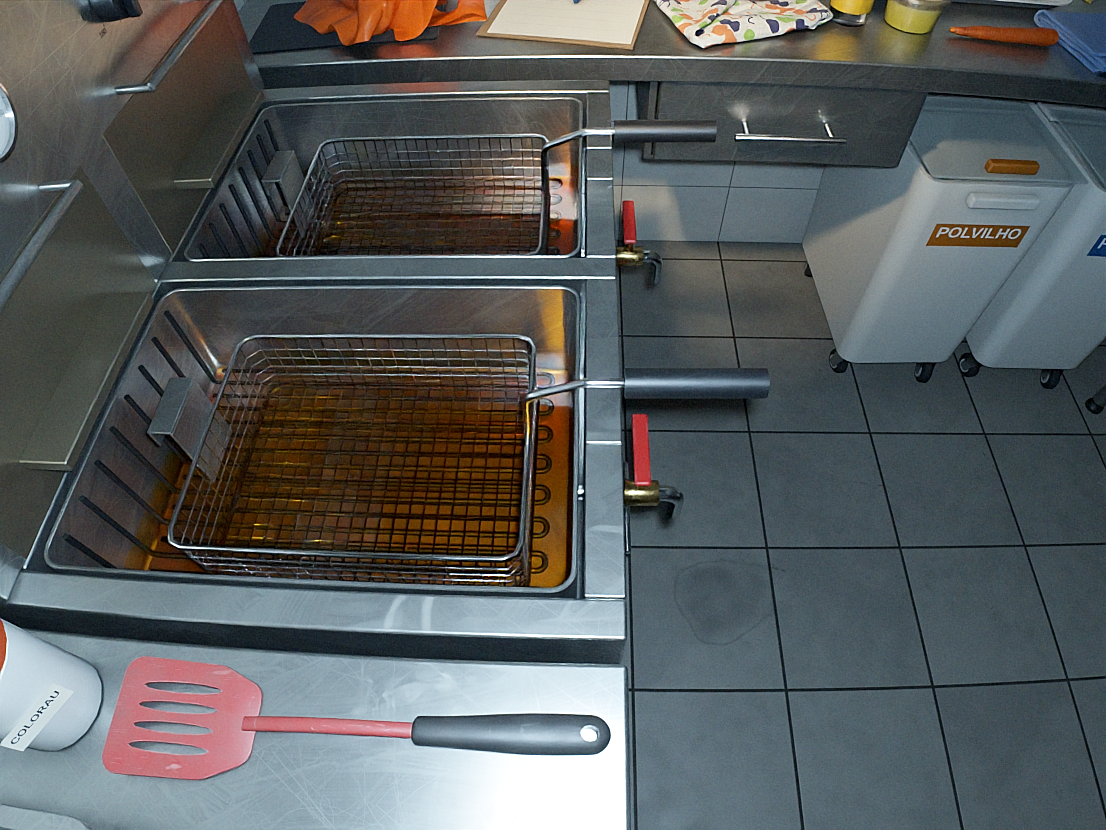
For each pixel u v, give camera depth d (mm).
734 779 1169
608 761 403
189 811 386
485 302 665
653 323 1806
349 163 891
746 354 1738
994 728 1196
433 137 855
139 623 472
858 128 982
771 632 1324
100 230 564
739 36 905
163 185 655
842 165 1513
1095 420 1595
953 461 1539
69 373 525
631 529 1463
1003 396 1645
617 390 567
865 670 1273
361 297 663
